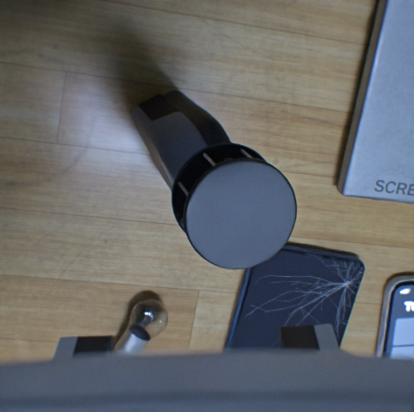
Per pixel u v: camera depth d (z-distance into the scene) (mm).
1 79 449
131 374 59
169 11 458
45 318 499
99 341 228
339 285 526
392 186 504
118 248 495
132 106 470
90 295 501
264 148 496
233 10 466
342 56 489
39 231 481
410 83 485
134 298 508
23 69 450
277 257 509
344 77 494
